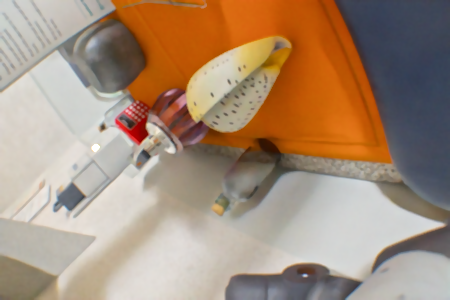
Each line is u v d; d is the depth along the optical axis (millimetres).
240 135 363
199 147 508
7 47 273
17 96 1672
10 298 383
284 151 317
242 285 95
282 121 280
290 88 238
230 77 205
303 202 285
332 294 79
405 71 108
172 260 320
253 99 223
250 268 250
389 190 224
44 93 1791
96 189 663
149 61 395
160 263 326
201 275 275
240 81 217
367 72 133
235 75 202
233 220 325
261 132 322
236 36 239
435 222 170
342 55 177
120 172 700
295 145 293
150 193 511
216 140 427
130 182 614
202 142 473
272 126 298
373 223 209
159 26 311
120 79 372
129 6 299
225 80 207
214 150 469
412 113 119
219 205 294
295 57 210
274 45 189
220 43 260
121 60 357
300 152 296
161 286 288
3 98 1611
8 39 273
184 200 425
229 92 224
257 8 200
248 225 304
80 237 458
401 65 108
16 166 1676
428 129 116
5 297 379
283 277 95
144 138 486
